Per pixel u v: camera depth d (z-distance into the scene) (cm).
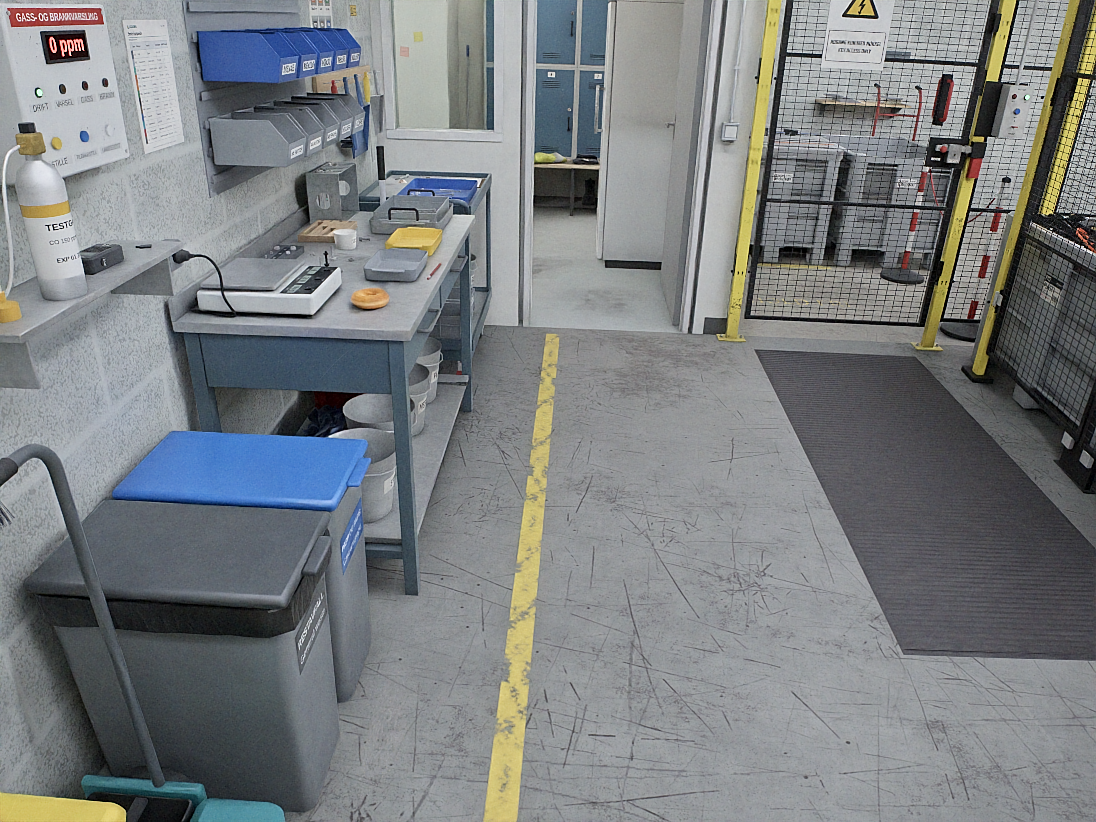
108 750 165.9
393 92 397.6
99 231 172.4
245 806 152.0
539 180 765.1
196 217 217.3
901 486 304.6
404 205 313.1
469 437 330.6
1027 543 272.2
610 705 203.8
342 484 178.6
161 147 195.8
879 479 308.8
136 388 190.8
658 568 255.6
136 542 156.2
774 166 554.3
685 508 287.5
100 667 154.4
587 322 458.4
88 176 167.3
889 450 330.3
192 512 166.3
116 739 164.1
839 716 202.1
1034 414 366.6
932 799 180.1
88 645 151.8
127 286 177.1
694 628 230.7
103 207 173.4
